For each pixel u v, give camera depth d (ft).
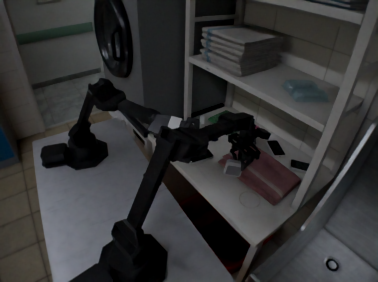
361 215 3.140
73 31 11.718
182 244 2.445
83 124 3.131
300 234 2.445
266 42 3.006
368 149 2.576
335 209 3.497
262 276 2.446
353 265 3.214
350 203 3.246
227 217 2.787
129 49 3.476
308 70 3.262
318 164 2.362
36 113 8.386
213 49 3.220
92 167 3.313
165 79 3.835
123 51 3.475
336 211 3.491
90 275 1.955
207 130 2.190
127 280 2.032
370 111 2.721
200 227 5.387
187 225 2.637
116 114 5.320
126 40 3.379
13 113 7.891
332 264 3.238
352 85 1.835
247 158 2.805
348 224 3.364
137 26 3.132
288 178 3.165
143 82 3.624
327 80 3.076
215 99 4.779
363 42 1.645
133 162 3.433
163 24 3.321
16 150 7.634
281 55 3.546
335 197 2.727
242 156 2.819
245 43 2.786
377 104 2.623
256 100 4.292
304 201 2.956
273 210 2.845
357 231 3.259
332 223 3.615
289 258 3.106
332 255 3.369
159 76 3.739
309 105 2.490
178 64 3.835
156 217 2.707
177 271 2.205
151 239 2.446
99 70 13.719
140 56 3.375
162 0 3.120
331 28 2.780
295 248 2.880
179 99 4.225
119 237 1.988
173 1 3.219
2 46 6.698
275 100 2.567
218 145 3.844
